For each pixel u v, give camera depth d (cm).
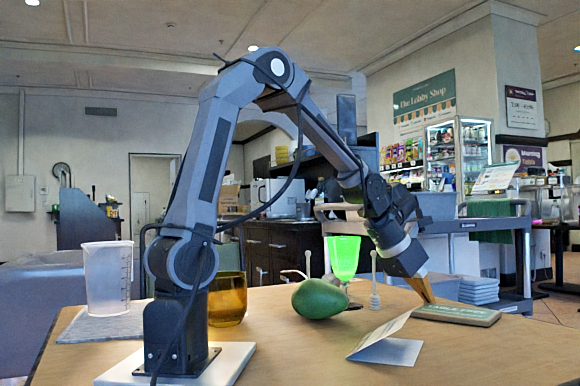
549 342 56.3
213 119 53.2
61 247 340.8
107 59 577.8
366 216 74.6
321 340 61.9
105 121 778.6
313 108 64.5
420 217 80.0
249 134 1203.9
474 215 200.8
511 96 471.2
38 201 728.7
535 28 499.0
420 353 55.2
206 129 52.9
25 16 460.2
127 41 553.7
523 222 166.0
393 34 557.8
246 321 73.5
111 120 782.9
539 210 415.4
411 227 79.1
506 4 465.0
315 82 708.5
